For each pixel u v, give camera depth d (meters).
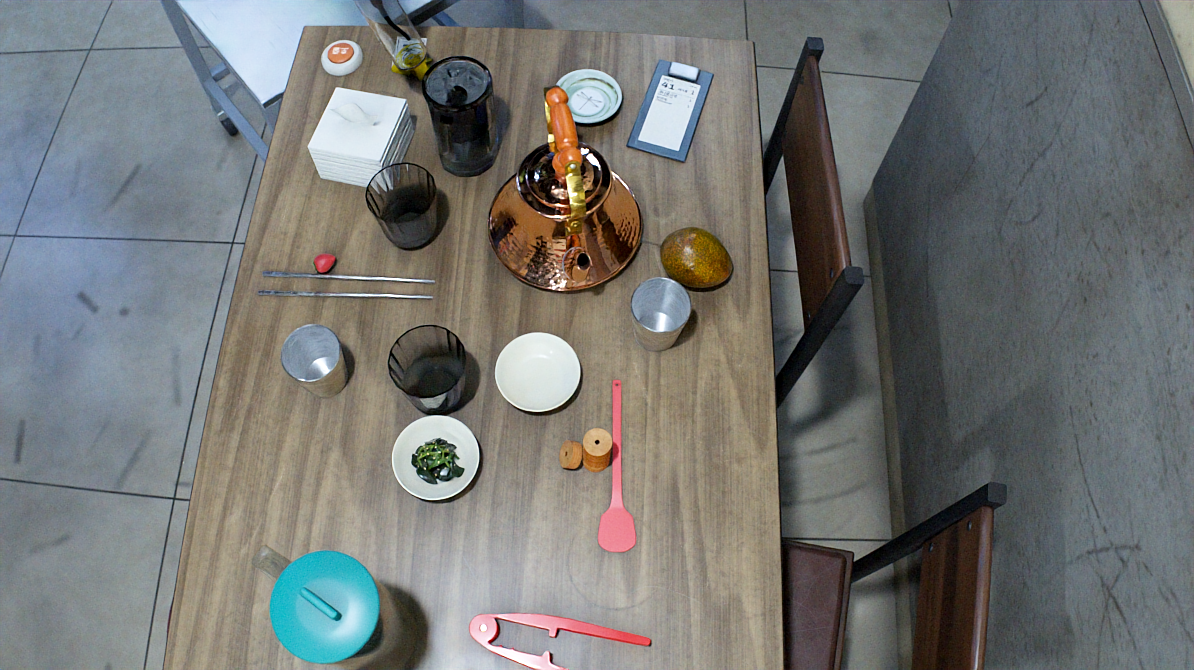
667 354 1.094
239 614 0.935
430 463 0.993
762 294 1.134
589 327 1.104
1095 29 1.021
